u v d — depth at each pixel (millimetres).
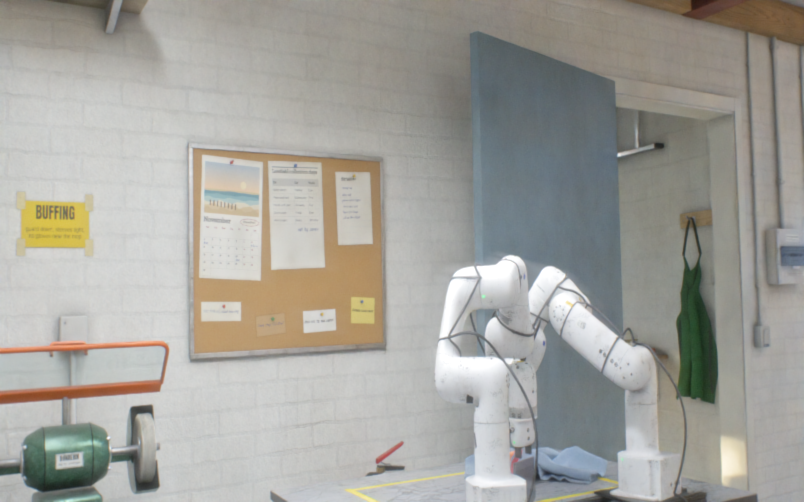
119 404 2514
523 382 1994
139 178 2583
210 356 2660
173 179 2641
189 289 2636
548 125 3199
